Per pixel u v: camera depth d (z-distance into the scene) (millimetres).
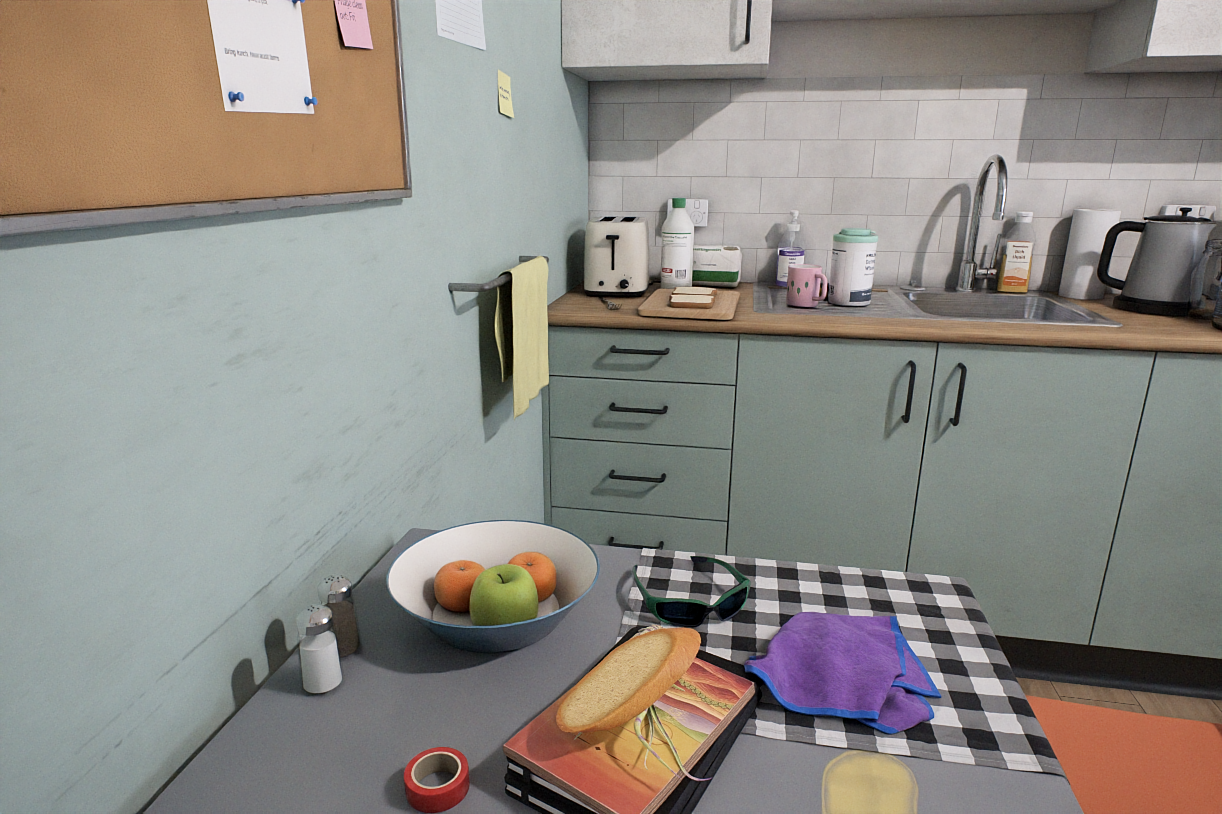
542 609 869
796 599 903
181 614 678
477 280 1376
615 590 922
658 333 1770
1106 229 1937
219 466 717
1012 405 1671
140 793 643
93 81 541
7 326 502
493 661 789
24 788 534
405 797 620
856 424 1748
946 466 1738
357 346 960
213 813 604
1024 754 666
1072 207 2041
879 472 1771
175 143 622
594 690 630
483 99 1351
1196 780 1018
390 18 969
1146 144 1967
